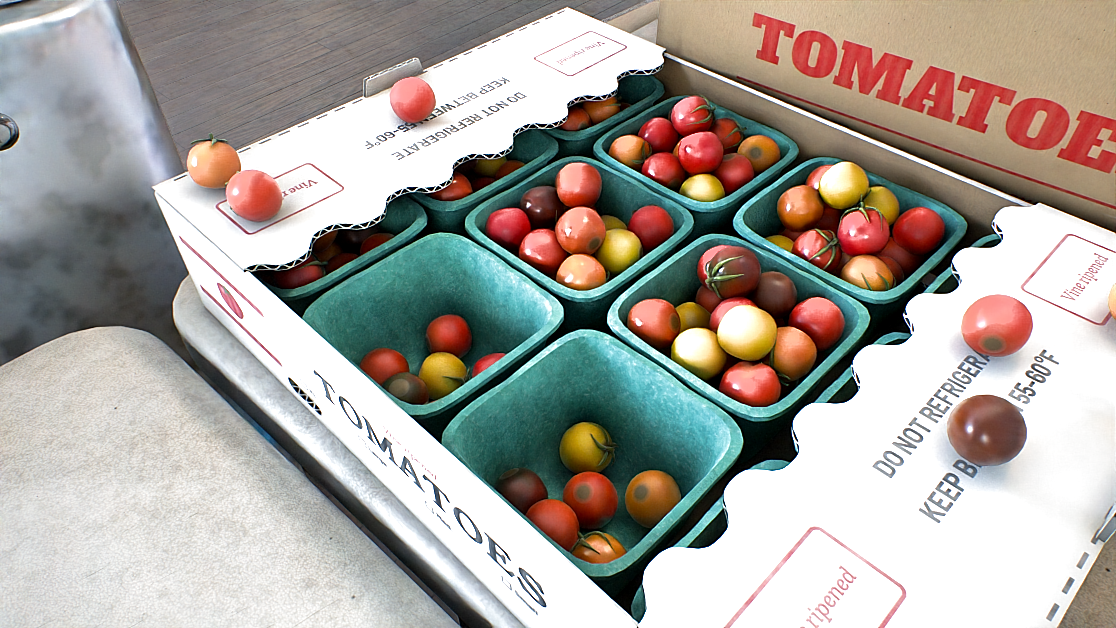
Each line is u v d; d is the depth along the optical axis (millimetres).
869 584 282
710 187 480
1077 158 447
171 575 384
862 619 273
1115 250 411
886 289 425
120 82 551
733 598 278
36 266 573
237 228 426
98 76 535
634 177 496
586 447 396
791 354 384
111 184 575
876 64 489
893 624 272
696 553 291
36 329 599
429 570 400
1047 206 437
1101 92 422
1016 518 301
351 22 2494
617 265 443
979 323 346
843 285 423
